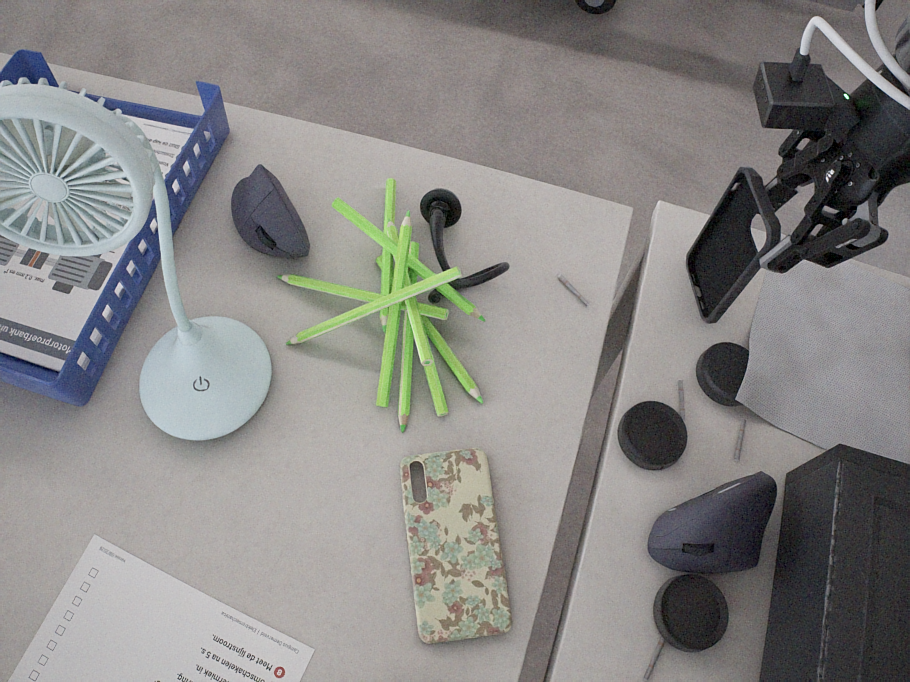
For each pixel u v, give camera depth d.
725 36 1.912
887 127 0.404
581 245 0.682
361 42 1.845
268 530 0.555
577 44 1.867
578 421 0.603
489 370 0.622
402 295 0.589
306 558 0.547
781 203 0.547
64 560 0.538
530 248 0.678
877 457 0.496
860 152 0.424
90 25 1.867
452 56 1.829
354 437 0.592
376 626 0.526
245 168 0.712
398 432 0.595
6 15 1.885
